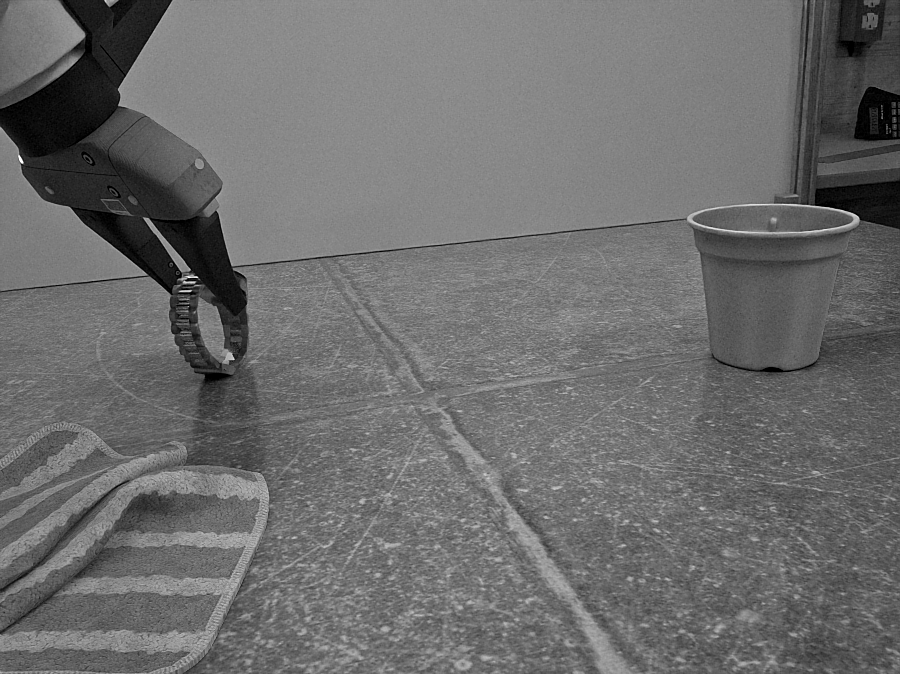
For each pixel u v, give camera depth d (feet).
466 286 2.407
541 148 2.936
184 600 1.045
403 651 0.950
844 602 0.994
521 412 1.557
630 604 1.010
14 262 2.598
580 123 2.948
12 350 2.051
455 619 0.999
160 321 2.224
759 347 1.668
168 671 0.925
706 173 3.127
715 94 3.050
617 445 1.411
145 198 1.439
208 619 1.008
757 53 3.049
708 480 1.284
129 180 1.421
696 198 3.144
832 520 1.162
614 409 1.550
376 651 0.952
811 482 1.263
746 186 3.185
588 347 1.874
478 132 2.863
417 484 1.316
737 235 1.583
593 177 3.015
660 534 1.150
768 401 1.550
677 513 1.199
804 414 1.490
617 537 1.148
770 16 3.022
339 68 2.690
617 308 2.138
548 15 2.816
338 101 2.717
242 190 2.715
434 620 0.999
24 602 1.013
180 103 2.597
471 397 1.636
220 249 1.601
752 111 3.106
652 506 1.220
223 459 1.432
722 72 3.033
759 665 0.902
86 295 2.518
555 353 1.847
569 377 1.710
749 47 3.034
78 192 1.571
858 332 1.881
